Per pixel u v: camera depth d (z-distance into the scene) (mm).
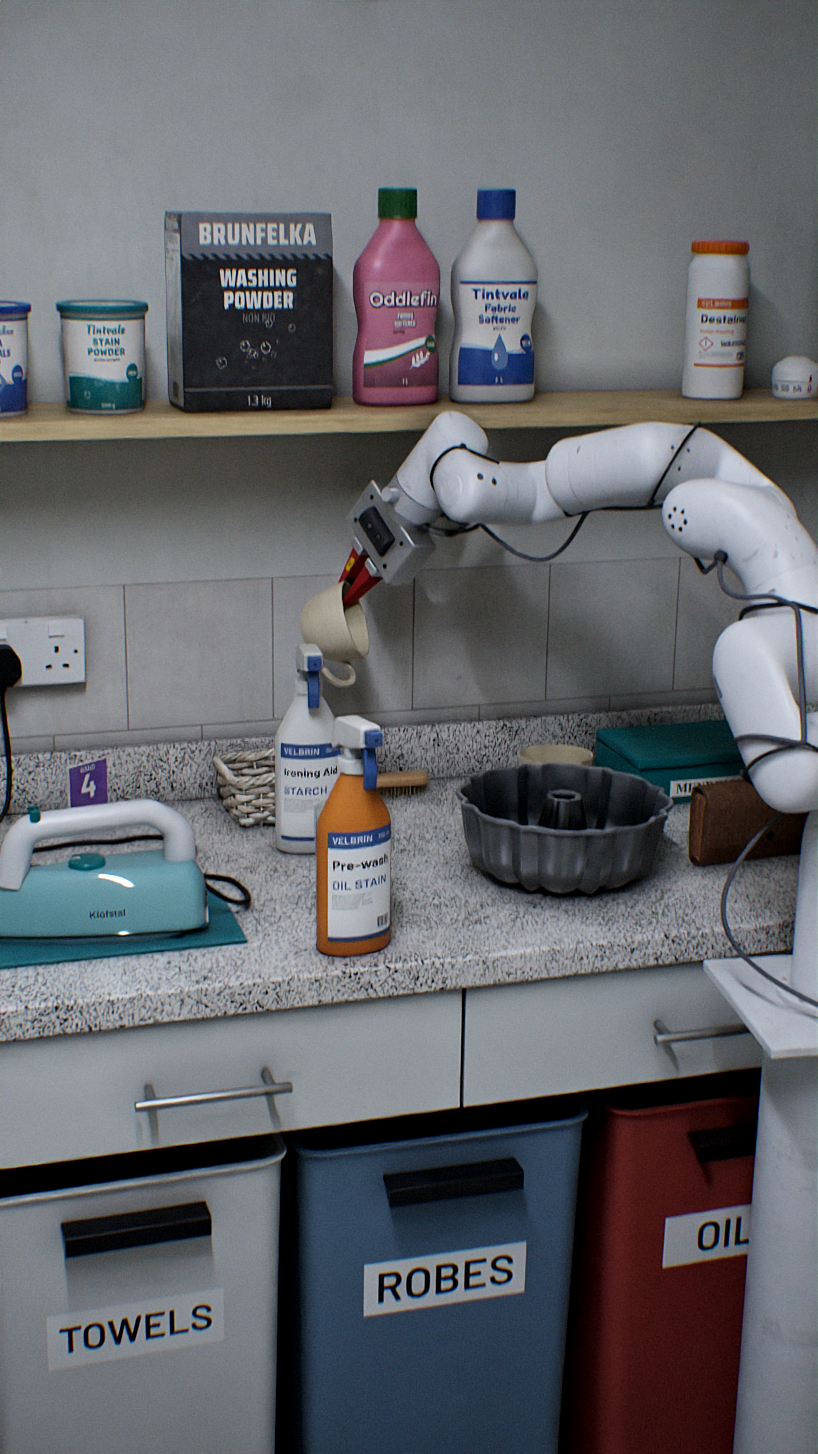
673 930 2117
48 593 2418
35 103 2248
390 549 2323
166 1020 1953
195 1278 2101
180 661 2496
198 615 2485
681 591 2685
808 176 2564
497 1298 2230
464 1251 2195
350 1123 2666
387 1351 2209
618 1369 2320
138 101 2281
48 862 2299
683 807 2532
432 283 2324
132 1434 2138
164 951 2041
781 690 1799
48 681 2424
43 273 2305
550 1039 2112
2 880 2031
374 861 2011
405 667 2593
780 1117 1942
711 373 2447
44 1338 2064
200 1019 1978
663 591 2677
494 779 2359
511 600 2612
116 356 2213
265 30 2302
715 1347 2354
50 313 2321
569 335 2527
